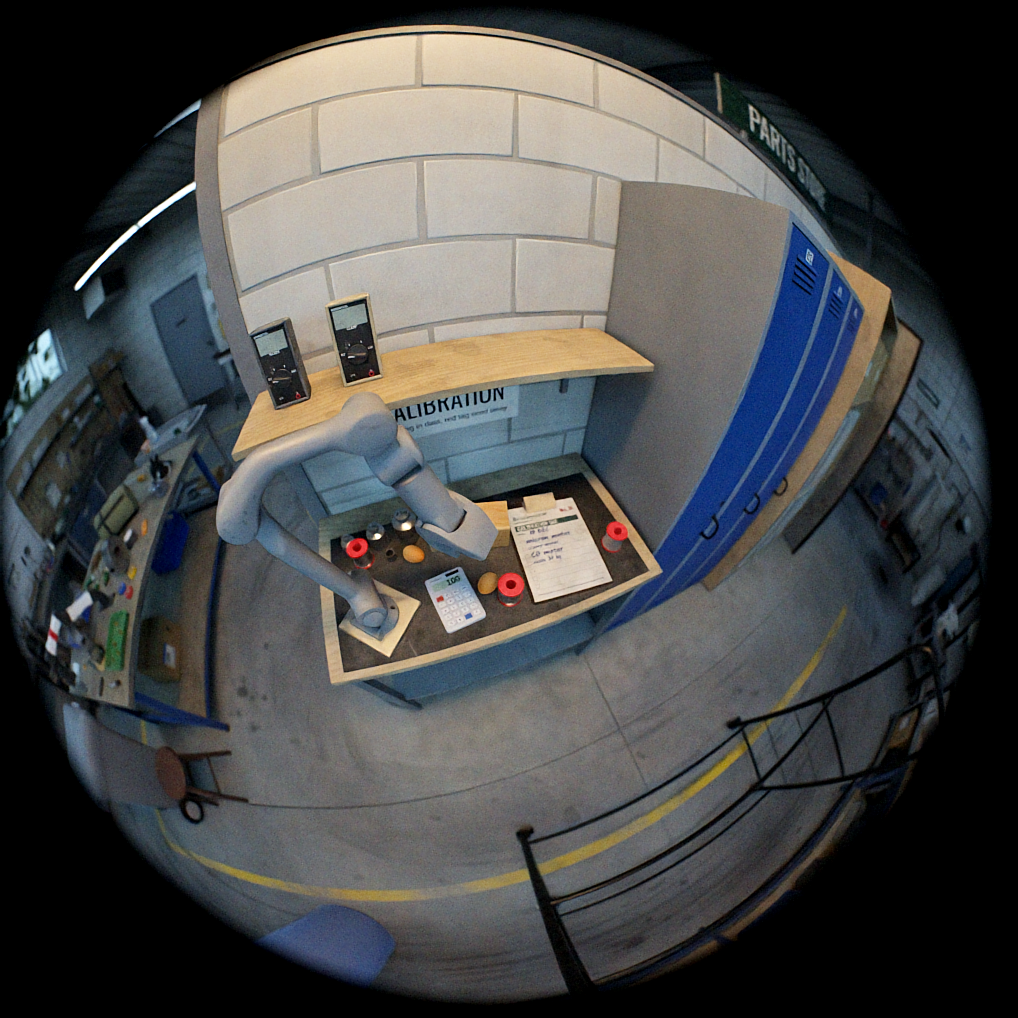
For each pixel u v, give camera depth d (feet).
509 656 3.951
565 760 3.721
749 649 4.542
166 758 1.680
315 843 2.350
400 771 3.560
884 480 6.261
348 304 1.410
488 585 2.432
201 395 10.338
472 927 1.505
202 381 9.926
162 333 7.046
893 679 2.440
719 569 5.126
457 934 1.354
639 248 1.717
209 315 8.058
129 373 6.861
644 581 2.581
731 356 1.441
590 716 4.179
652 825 2.714
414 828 2.901
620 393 2.666
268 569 5.809
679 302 1.647
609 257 2.009
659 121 0.893
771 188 1.242
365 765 3.555
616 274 2.086
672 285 1.628
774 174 1.044
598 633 3.918
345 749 3.689
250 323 1.498
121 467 6.986
